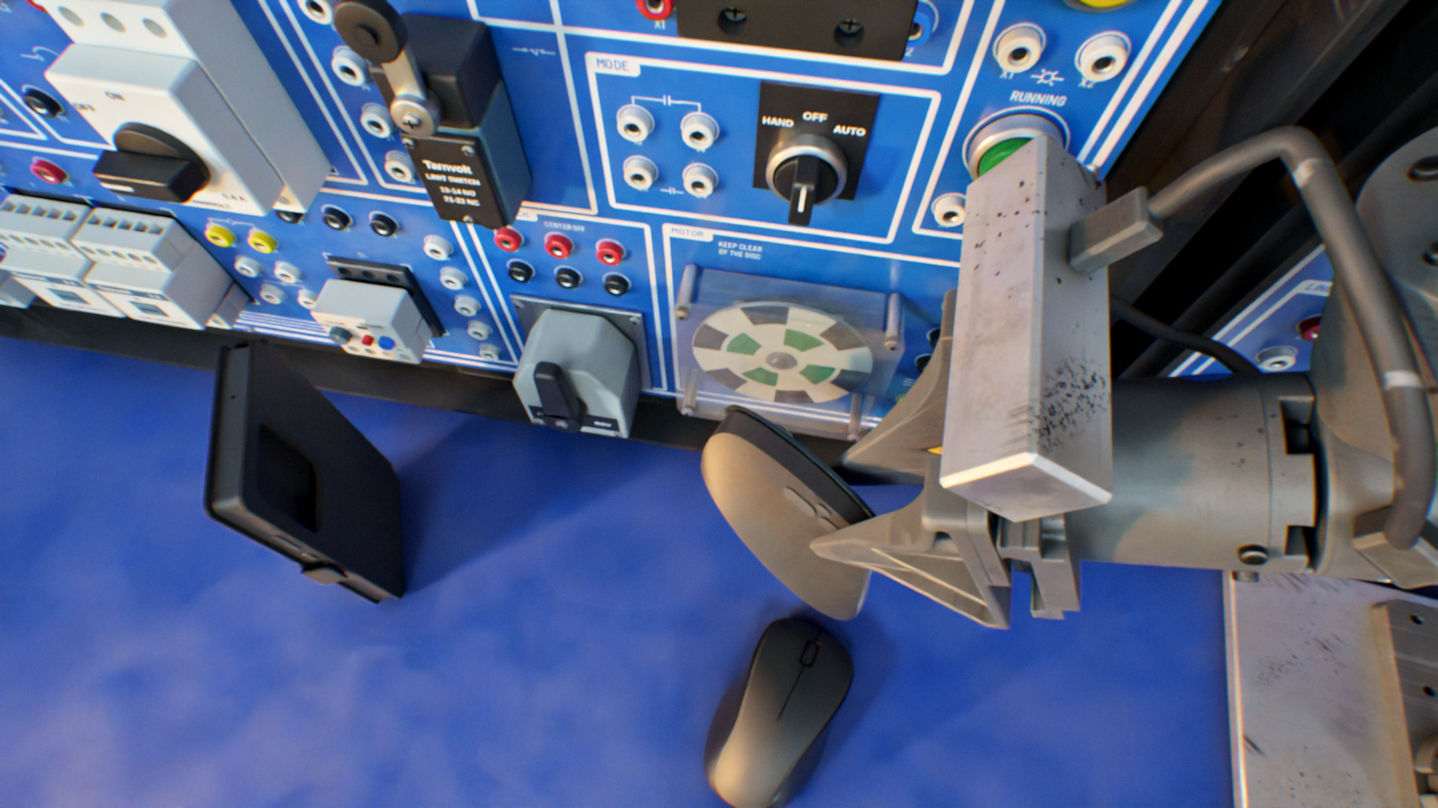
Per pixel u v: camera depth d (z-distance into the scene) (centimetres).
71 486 46.8
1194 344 21.7
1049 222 16.1
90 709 40.4
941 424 25.5
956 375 16.2
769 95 24.1
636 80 24.6
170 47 23.7
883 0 16.0
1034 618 42.7
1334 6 17.5
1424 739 37.9
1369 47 21.4
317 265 38.7
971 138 24.3
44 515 45.9
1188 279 27.5
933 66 22.3
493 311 39.7
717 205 29.3
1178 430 19.0
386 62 20.5
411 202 32.5
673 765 39.1
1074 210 16.8
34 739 39.7
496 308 39.3
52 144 33.5
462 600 43.3
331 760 39.2
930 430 26.0
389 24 19.4
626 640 42.2
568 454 47.9
